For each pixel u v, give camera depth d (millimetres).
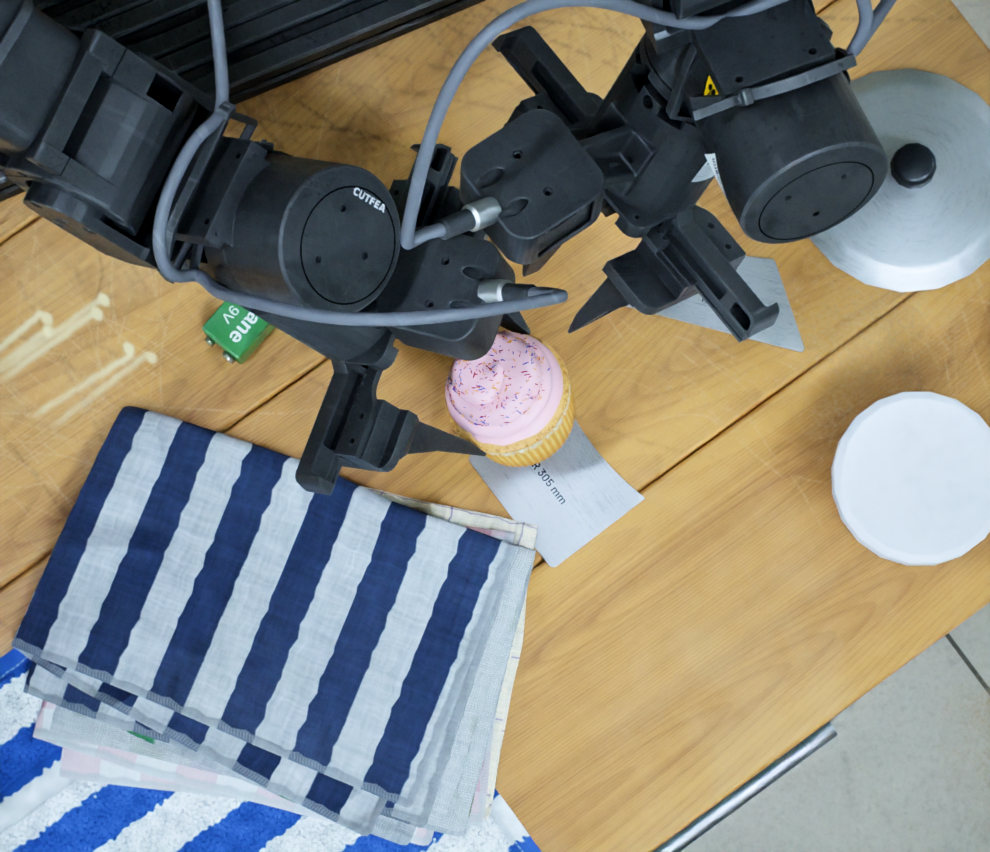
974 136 1267
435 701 1209
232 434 1253
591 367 1257
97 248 1032
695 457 1249
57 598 1219
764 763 1222
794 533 1242
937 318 1260
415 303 1031
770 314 1027
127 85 978
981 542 1240
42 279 1268
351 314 945
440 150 1137
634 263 1039
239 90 1264
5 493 1249
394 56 1287
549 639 1234
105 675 1212
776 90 915
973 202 1261
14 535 1245
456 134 1279
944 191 1261
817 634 1233
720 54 925
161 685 1211
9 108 951
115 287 1267
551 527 1242
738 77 921
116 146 981
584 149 973
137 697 1211
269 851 1214
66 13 1261
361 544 1220
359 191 992
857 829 2064
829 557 1240
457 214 952
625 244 1268
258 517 1224
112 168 981
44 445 1253
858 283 1264
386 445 1096
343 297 995
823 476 1247
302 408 1255
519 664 1232
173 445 1231
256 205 985
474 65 1286
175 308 1265
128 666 1213
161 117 991
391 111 1282
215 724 1207
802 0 931
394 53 1287
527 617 1236
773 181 917
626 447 1250
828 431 1251
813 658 1231
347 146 1279
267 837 1215
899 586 1237
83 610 1217
